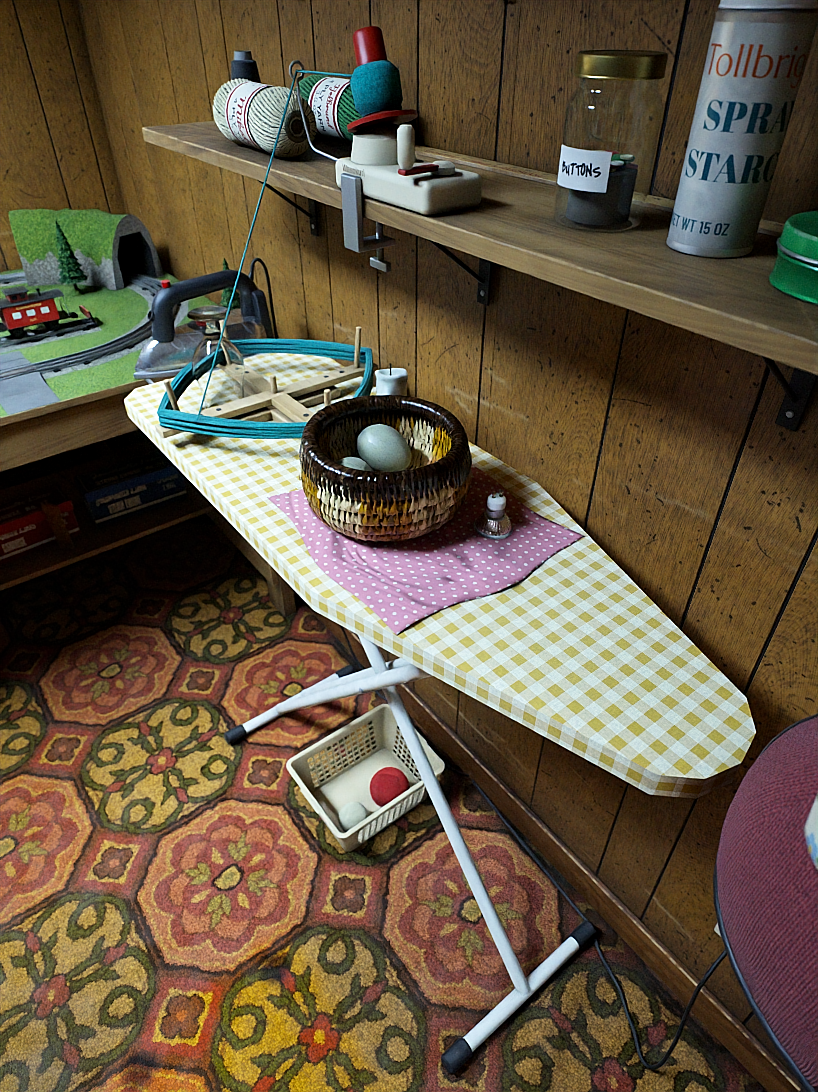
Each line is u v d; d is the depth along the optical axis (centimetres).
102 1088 112.4
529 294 89.4
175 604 201.7
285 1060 115.3
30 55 169.8
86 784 155.7
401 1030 118.7
